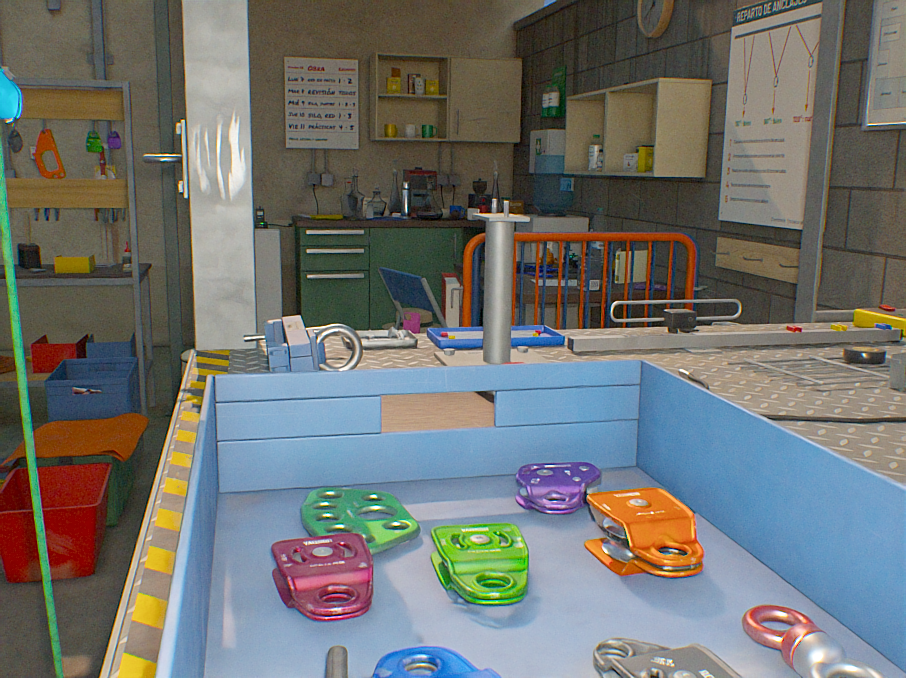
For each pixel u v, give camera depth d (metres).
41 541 1.153
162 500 0.789
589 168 4.719
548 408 0.820
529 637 0.540
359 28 6.067
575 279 4.161
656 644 0.534
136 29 5.755
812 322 1.817
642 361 0.834
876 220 2.766
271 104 6.034
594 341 1.455
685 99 3.694
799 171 3.111
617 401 0.835
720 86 3.647
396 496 0.768
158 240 6.040
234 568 0.625
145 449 3.938
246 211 1.407
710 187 3.751
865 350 1.414
